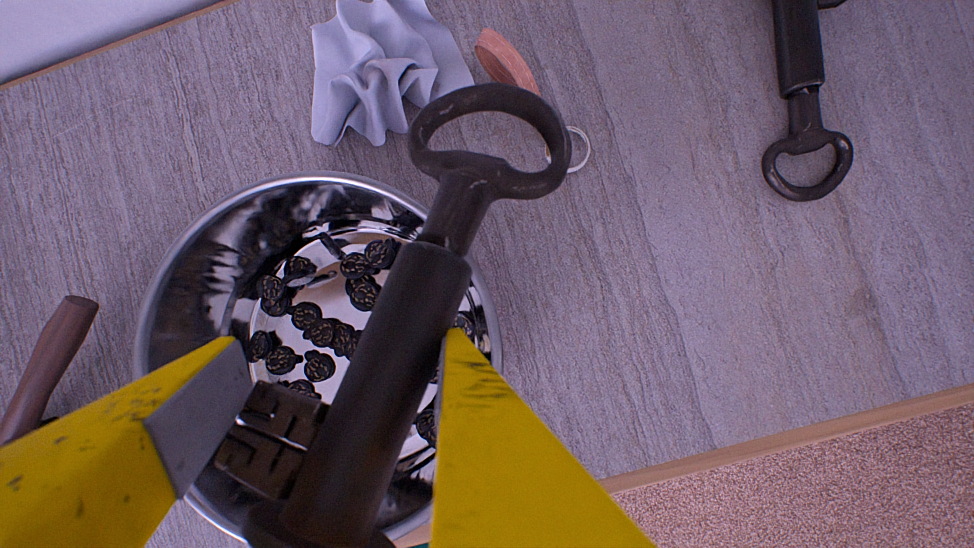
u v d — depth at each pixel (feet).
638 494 3.465
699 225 0.883
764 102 0.878
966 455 3.252
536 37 0.925
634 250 0.894
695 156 0.887
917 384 0.837
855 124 0.860
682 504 3.432
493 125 0.928
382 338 0.340
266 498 0.780
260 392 0.357
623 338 0.891
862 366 0.847
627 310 0.892
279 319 0.940
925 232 0.843
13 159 1.035
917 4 0.856
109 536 0.236
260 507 0.317
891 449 3.301
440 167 0.417
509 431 0.240
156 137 1.001
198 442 0.309
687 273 0.882
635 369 0.887
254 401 0.354
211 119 0.990
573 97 0.914
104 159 1.012
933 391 0.834
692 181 0.887
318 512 0.297
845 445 3.332
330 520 0.297
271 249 0.888
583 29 0.916
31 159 1.030
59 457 0.229
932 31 0.852
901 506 3.284
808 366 0.856
